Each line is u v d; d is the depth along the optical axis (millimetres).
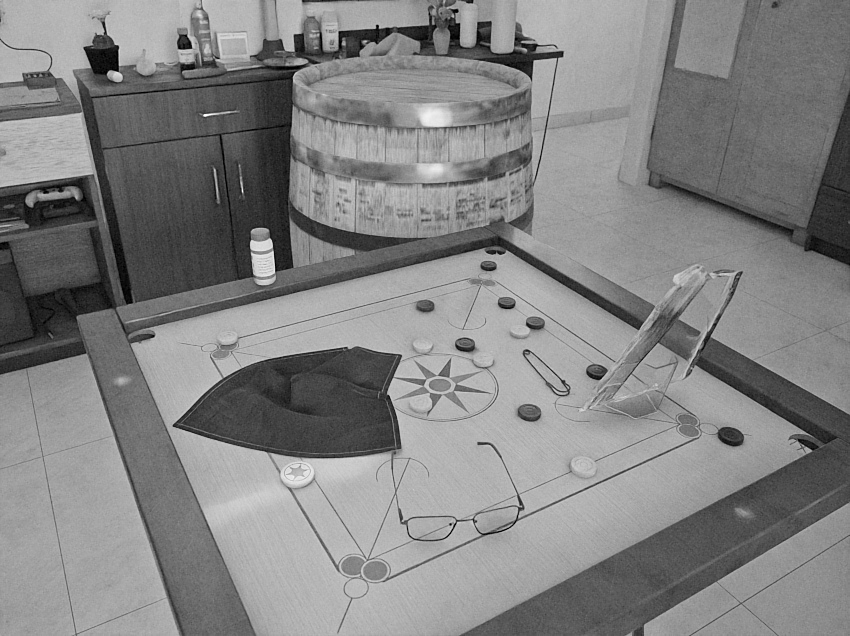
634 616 689
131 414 929
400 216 1642
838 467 858
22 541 1591
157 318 1163
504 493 841
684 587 720
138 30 2241
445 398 1004
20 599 1458
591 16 4492
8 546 1578
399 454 899
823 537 1633
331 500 827
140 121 2066
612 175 3886
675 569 720
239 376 1040
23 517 1653
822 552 1595
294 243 1880
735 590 1501
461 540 777
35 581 1497
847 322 2505
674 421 966
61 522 1641
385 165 1597
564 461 892
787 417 968
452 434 935
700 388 1034
